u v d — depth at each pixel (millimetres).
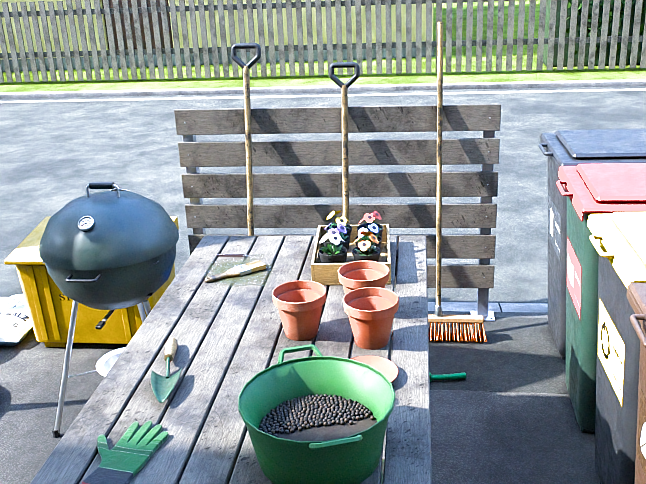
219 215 3689
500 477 2657
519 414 2995
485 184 3493
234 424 1723
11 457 2874
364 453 1482
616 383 2282
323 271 2368
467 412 3022
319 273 2371
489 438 2864
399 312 2196
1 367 3495
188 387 1873
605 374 2418
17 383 3360
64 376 2912
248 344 2059
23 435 3001
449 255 3635
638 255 2117
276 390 1672
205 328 2154
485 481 2641
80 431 1721
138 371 1952
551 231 3381
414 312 2193
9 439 2980
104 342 3590
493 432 2896
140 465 1584
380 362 1925
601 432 2518
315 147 3517
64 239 2627
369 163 3516
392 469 1557
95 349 3615
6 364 3518
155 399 1830
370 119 3443
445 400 3104
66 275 2651
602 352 2440
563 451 2774
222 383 1888
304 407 1656
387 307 2045
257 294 2345
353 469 1487
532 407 3034
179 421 1742
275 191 3614
